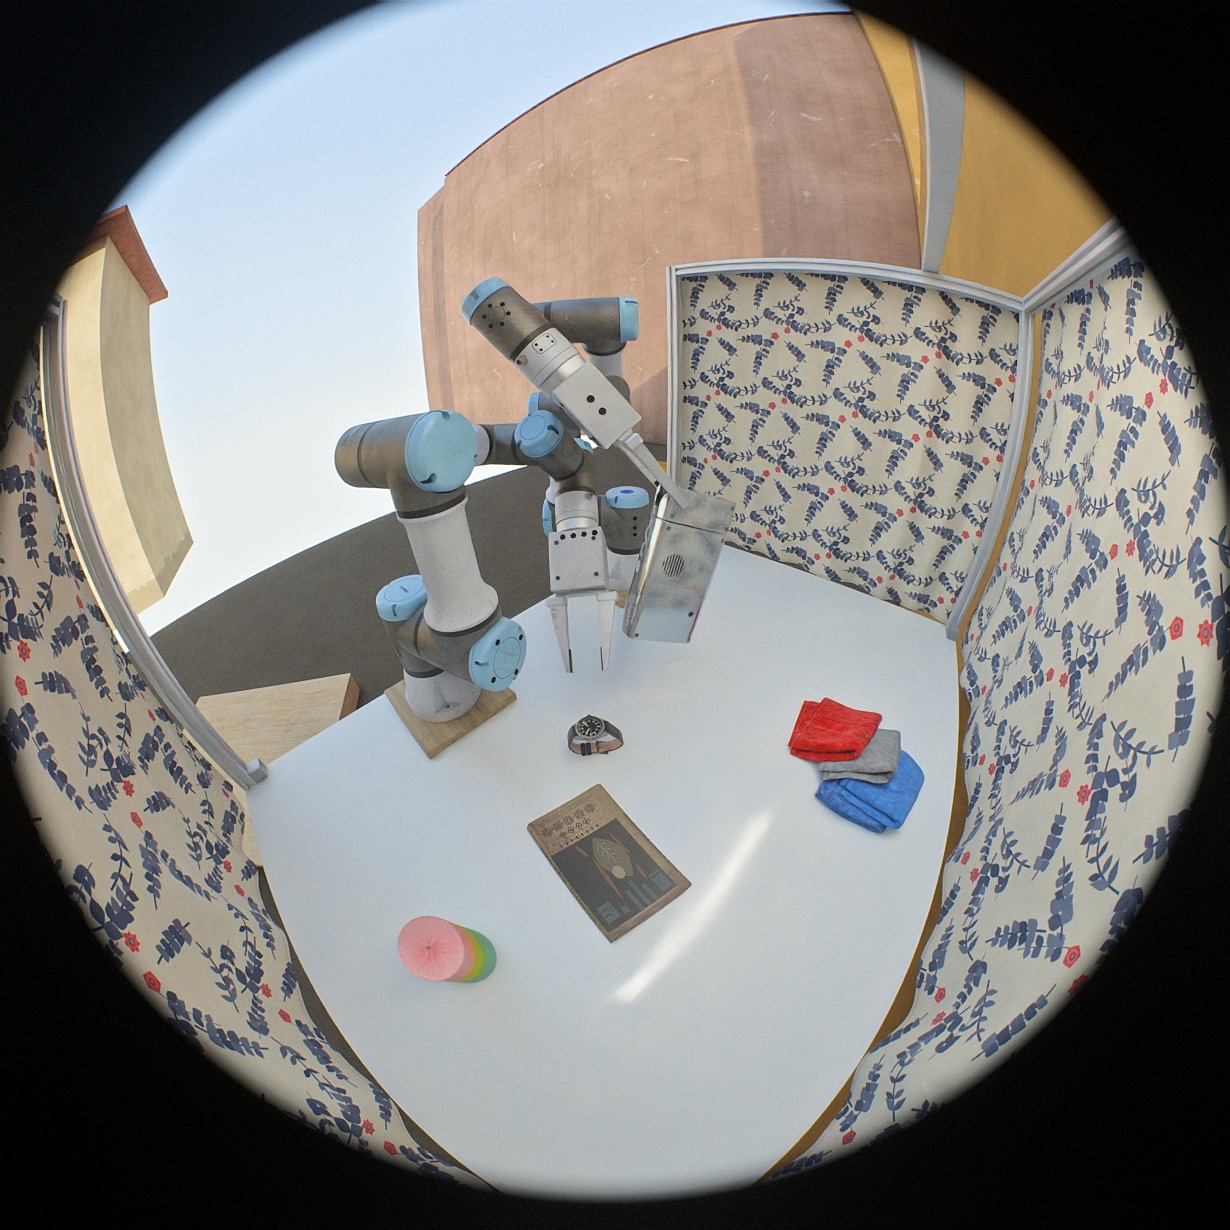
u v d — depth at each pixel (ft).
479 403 29.967
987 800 0.865
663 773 1.512
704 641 2.276
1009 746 0.885
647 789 1.446
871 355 1.871
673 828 1.276
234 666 5.302
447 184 19.455
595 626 2.446
